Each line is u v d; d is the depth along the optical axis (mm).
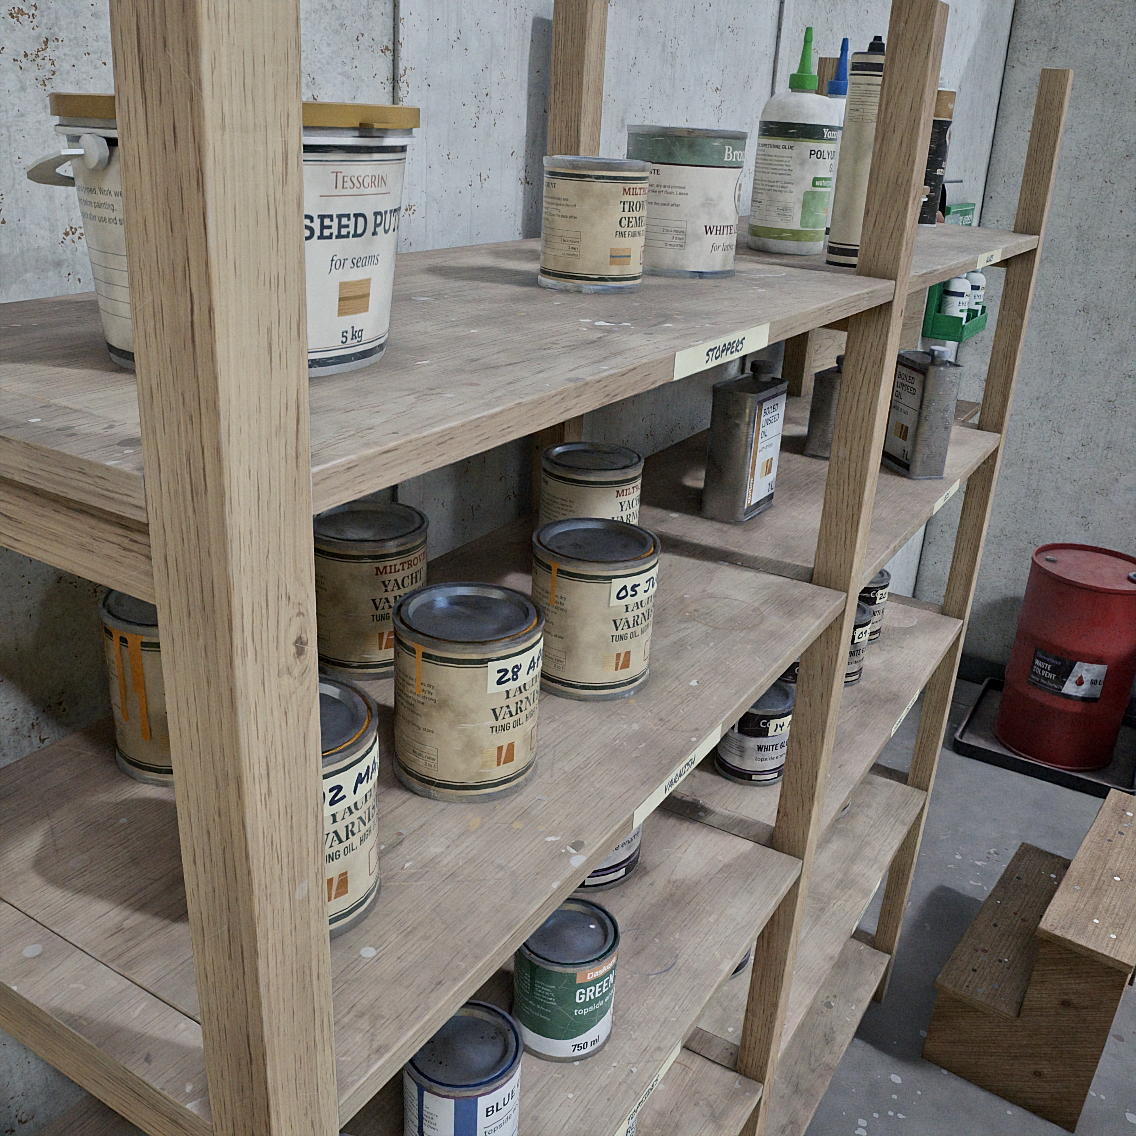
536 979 1021
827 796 1498
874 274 1111
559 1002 1021
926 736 2181
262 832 456
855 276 1110
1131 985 2504
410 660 791
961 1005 2191
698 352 723
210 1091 532
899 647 1946
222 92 350
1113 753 3446
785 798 1353
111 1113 960
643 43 1434
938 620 2063
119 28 354
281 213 384
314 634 455
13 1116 943
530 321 762
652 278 1003
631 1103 1008
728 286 983
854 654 1779
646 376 667
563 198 879
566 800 829
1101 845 2255
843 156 1151
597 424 1576
